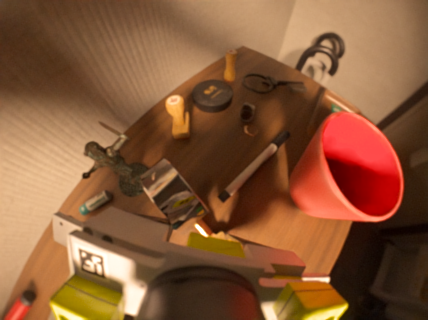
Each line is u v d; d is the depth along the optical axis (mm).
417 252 721
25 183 117
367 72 389
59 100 116
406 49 238
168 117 229
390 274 777
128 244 65
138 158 204
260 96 252
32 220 141
